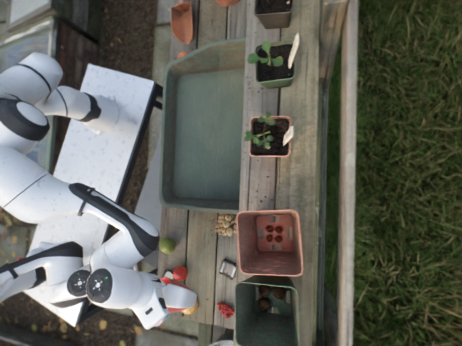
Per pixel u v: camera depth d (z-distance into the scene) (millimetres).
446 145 1434
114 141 1132
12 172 522
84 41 2188
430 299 1487
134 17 2235
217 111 1042
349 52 488
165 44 2122
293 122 630
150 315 632
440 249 1476
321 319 910
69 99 925
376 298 1557
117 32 2279
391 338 1519
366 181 1611
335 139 1630
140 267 2059
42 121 600
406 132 1538
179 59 1012
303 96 627
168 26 2124
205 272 1018
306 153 616
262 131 577
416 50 1569
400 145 1545
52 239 1200
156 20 2166
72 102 933
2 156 522
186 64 1025
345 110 494
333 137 1659
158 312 630
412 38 1581
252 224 616
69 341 2216
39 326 2324
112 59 2276
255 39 672
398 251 1544
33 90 748
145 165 2107
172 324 1944
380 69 1635
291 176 623
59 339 2249
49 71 792
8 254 2490
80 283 686
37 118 588
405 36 1593
